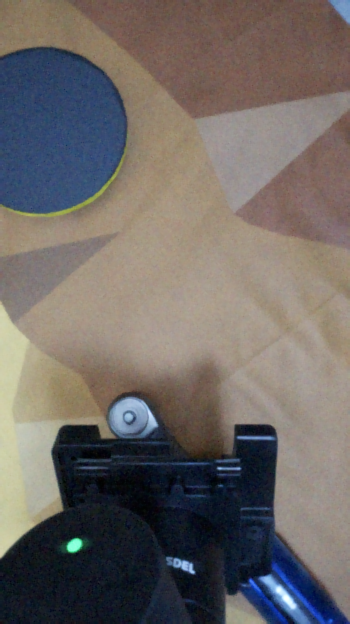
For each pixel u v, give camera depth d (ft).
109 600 0.489
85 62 1.289
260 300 1.368
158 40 1.476
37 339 1.338
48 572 0.533
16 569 0.546
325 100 1.461
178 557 0.766
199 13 1.493
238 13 1.496
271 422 1.321
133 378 1.329
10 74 1.286
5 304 1.350
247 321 1.359
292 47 1.484
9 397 1.314
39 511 1.274
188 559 0.768
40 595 0.513
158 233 1.389
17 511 1.272
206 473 0.827
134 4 1.492
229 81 1.462
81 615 0.484
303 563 1.271
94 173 1.263
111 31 1.477
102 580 0.509
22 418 1.307
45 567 0.539
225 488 0.816
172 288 1.367
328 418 1.326
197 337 1.349
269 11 1.499
